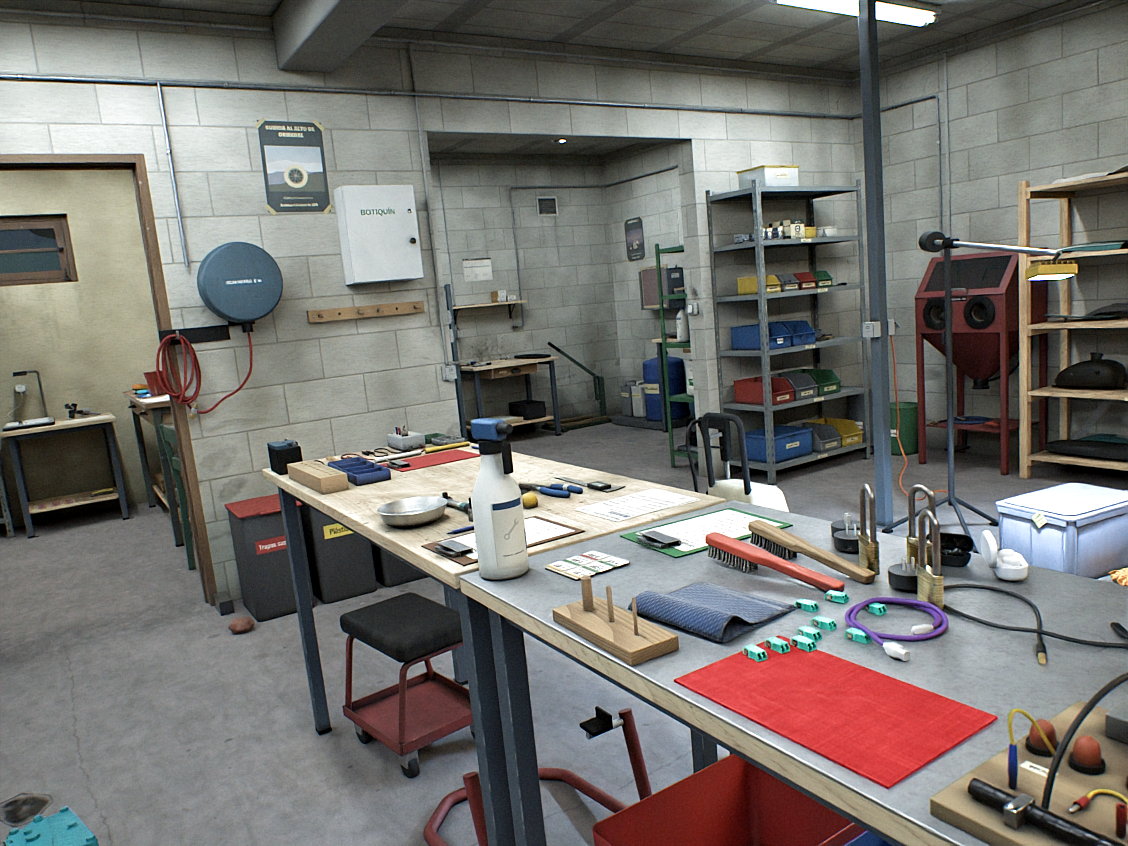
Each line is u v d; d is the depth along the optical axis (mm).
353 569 3885
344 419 4216
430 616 2430
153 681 3148
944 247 3717
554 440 7727
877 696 836
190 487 3853
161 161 3661
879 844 1362
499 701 1369
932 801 646
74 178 6127
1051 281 5040
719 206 5420
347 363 4198
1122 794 627
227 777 2423
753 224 5595
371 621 2432
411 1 3828
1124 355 4763
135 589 4327
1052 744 687
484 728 1456
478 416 7520
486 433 1284
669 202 7860
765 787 1607
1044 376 5125
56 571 4809
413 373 4393
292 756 2511
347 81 4065
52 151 3437
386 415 4334
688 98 5203
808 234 5436
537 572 1328
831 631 1006
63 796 2392
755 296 5137
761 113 5512
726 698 862
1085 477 4783
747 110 5440
